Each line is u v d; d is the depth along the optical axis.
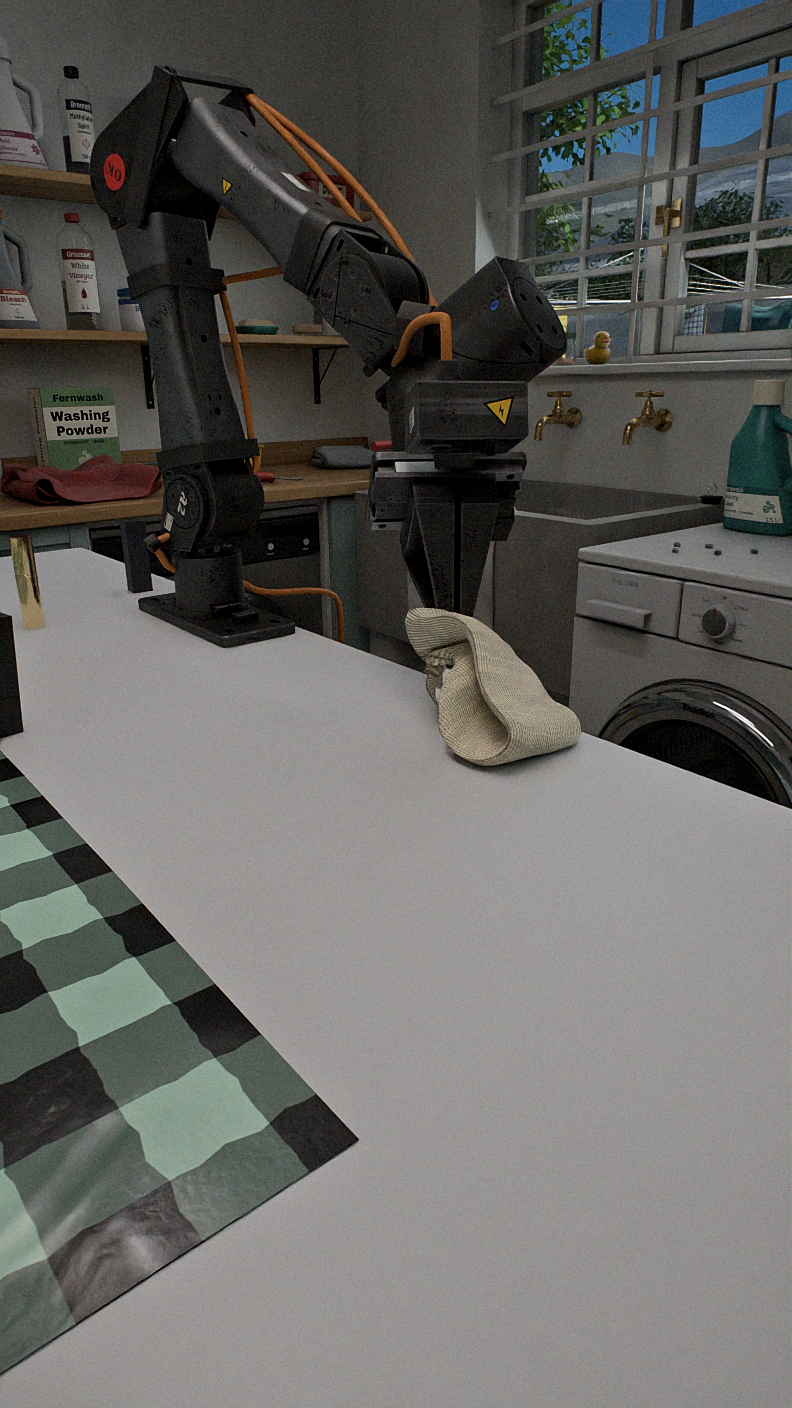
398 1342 0.194
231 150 0.611
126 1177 0.235
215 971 0.321
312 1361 0.190
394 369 0.604
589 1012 0.297
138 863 0.395
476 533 0.538
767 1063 0.272
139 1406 0.181
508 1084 0.266
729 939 0.334
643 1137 0.246
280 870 0.388
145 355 2.350
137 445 2.408
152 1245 0.216
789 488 1.580
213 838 0.416
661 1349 0.191
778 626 1.240
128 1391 0.184
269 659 0.692
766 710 1.298
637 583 1.418
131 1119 0.254
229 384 0.742
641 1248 0.214
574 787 0.464
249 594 2.082
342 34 2.455
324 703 0.593
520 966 0.321
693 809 0.437
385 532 2.049
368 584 2.152
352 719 0.564
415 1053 0.279
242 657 0.698
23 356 2.165
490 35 2.159
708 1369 0.187
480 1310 0.200
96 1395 0.184
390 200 2.525
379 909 0.358
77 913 0.356
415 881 0.378
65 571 1.048
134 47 2.130
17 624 0.810
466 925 0.346
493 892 0.368
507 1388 0.184
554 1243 0.216
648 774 0.478
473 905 0.359
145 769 0.494
